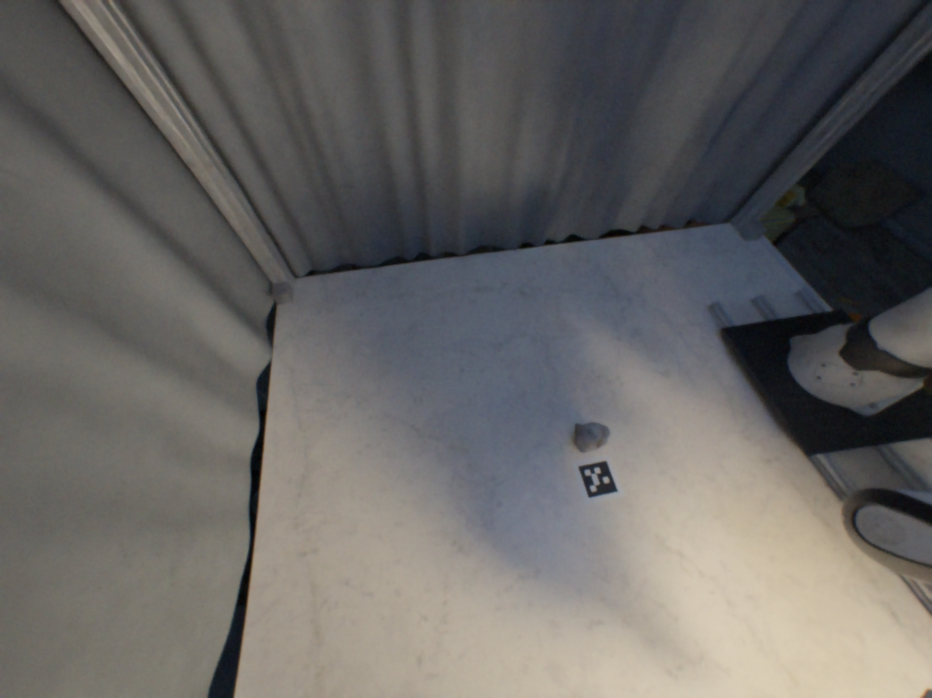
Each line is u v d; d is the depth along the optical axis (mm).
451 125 655
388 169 710
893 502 420
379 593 570
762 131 812
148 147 523
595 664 532
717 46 641
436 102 628
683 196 930
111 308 429
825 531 627
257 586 574
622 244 971
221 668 871
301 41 515
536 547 605
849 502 456
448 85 599
